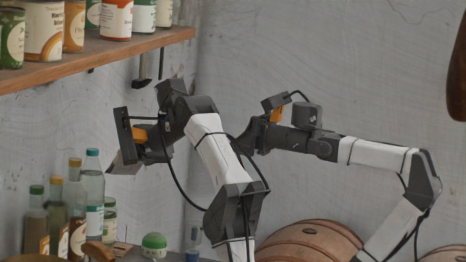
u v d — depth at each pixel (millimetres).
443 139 3460
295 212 3665
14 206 2546
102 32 2416
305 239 3238
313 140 2533
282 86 3595
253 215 2084
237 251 2059
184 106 2158
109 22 2400
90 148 2775
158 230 3550
